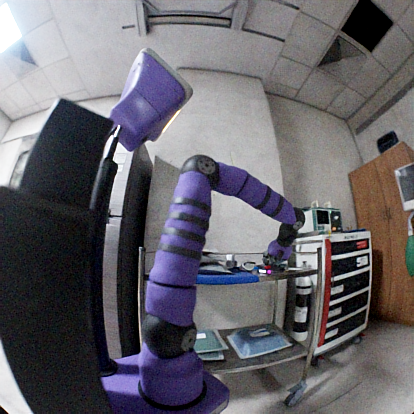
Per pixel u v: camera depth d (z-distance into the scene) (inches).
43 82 47.56
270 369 29.29
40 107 63.44
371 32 22.57
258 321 37.75
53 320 3.46
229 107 56.69
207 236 43.03
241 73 63.99
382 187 45.16
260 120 56.64
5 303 2.10
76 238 5.19
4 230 2.82
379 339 23.52
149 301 10.32
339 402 9.94
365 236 37.14
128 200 35.90
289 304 44.42
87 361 3.72
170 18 36.38
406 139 39.20
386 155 41.89
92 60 47.95
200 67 61.67
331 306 30.47
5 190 2.95
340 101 67.02
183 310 10.13
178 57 55.81
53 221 4.53
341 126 77.14
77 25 27.95
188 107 54.52
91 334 4.46
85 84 60.32
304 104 76.41
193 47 51.14
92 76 56.88
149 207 43.31
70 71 49.13
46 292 3.65
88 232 5.64
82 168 6.17
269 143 53.91
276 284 38.33
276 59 53.52
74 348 3.60
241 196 16.97
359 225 57.34
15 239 3.15
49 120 4.77
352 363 20.17
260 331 27.70
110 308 26.49
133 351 29.90
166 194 44.84
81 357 3.62
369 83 47.66
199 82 59.61
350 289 32.13
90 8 23.22
